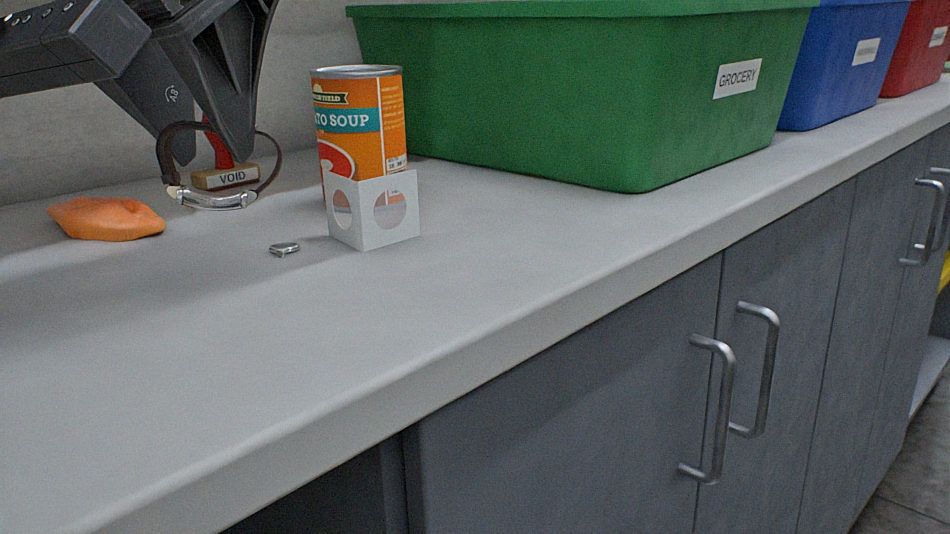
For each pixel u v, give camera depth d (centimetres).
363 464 39.4
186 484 26.1
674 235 50.7
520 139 66.7
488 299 40.5
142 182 69.8
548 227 52.9
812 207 73.9
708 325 61.0
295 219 56.5
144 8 34.6
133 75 40.0
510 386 41.5
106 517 24.2
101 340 36.6
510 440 42.8
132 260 48.2
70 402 30.9
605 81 57.8
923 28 108.7
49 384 32.5
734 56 64.0
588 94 59.5
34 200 64.2
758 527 87.1
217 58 37.5
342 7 84.2
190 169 75.2
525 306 39.5
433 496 38.6
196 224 55.8
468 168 72.2
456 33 67.1
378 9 72.5
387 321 38.0
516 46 62.7
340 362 33.8
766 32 67.3
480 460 41.0
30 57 30.9
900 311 120.4
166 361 34.3
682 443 62.8
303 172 72.3
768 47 68.8
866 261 95.6
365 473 39.5
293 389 31.5
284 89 81.1
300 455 29.7
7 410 30.4
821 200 75.5
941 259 137.9
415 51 72.0
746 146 73.4
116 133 69.0
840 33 82.3
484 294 41.2
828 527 118.2
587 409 48.8
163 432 28.6
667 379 57.4
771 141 78.2
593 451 50.9
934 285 139.0
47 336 37.3
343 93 54.3
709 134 65.9
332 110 55.1
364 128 55.3
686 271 55.5
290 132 83.0
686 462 64.6
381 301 40.6
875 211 93.0
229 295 41.9
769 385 64.9
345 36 85.4
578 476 50.1
